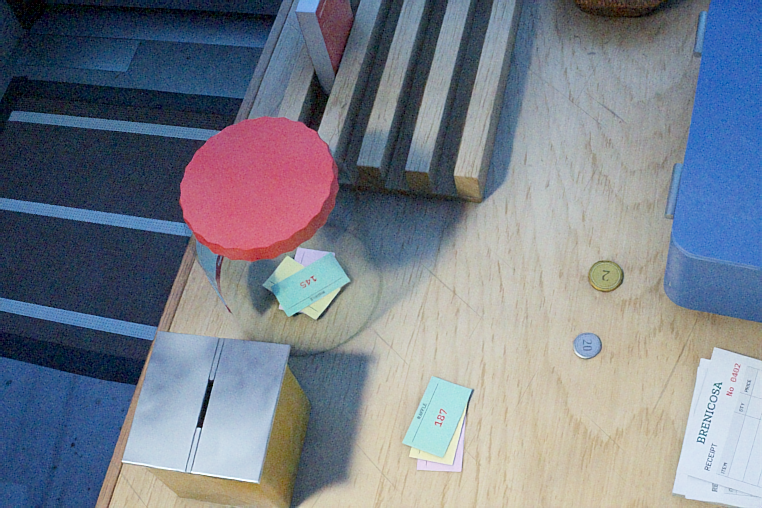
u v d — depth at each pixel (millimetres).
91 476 1742
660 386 742
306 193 680
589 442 729
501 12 890
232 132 715
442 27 891
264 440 664
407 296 809
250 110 926
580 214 823
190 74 2168
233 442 666
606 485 712
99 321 1890
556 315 782
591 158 848
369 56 903
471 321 790
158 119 2111
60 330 1892
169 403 686
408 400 766
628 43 902
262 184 689
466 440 744
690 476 697
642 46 898
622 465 717
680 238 696
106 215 2009
